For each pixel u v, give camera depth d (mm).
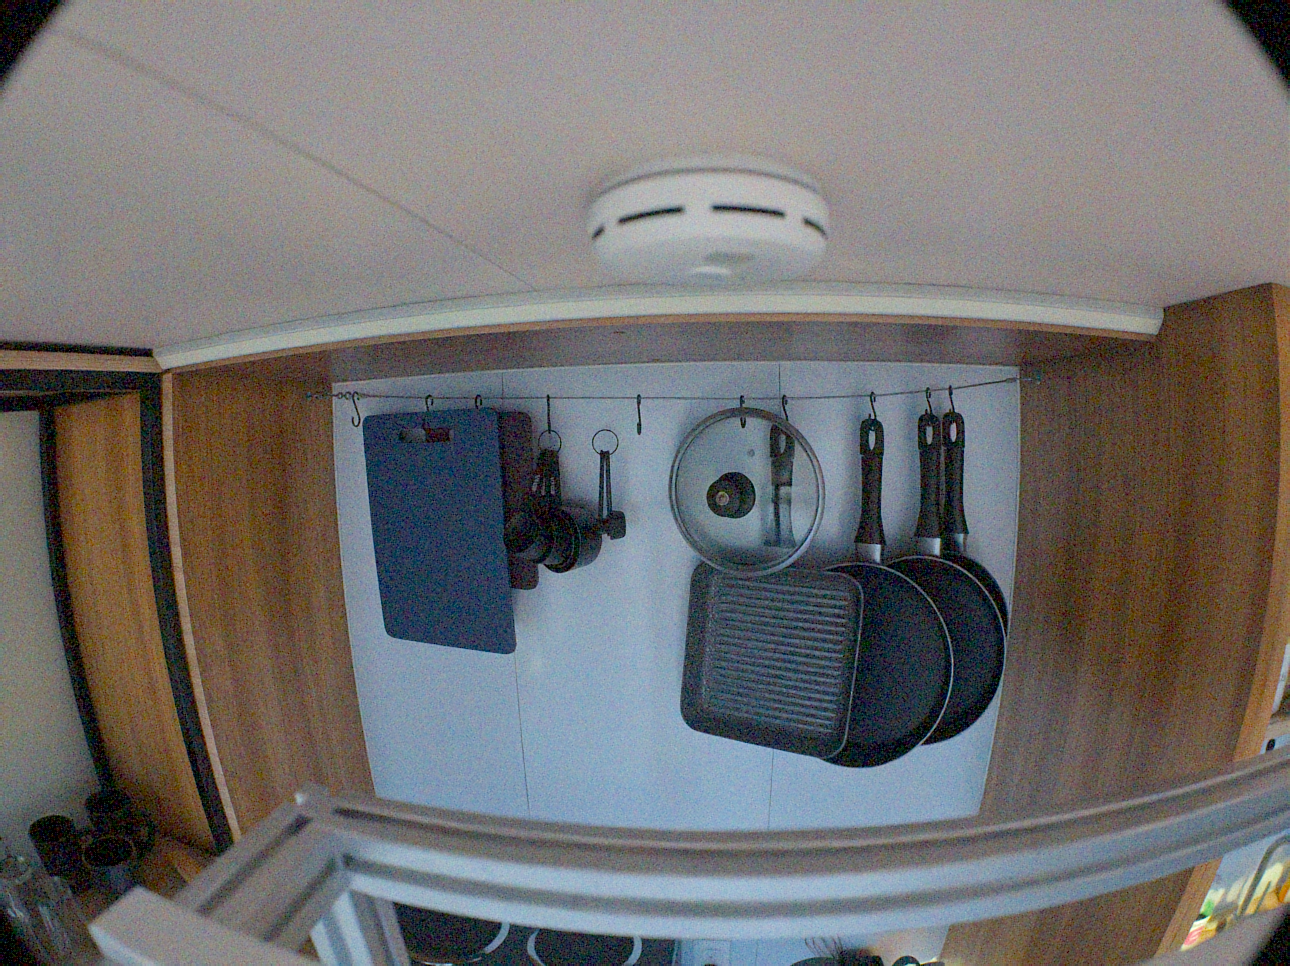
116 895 534
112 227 254
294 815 286
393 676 1089
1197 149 180
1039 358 772
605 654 1032
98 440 699
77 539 725
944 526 875
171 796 750
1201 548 455
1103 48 136
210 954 157
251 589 831
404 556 989
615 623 1024
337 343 631
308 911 244
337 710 1031
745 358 925
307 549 977
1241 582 391
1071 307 515
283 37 143
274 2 124
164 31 118
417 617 1001
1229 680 393
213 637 742
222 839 714
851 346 756
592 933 918
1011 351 720
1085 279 444
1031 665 844
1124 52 134
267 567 871
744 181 273
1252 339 363
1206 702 422
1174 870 229
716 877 256
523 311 589
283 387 908
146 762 751
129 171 199
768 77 198
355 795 313
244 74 157
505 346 722
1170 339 492
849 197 325
